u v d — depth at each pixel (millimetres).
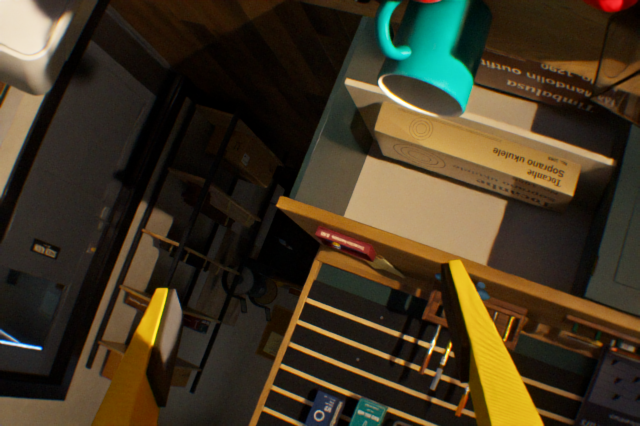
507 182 1876
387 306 2207
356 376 2158
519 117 2216
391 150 2035
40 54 1150
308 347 2221
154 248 4593
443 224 2199
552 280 2063
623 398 1879
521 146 1807
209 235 5275
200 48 3625
